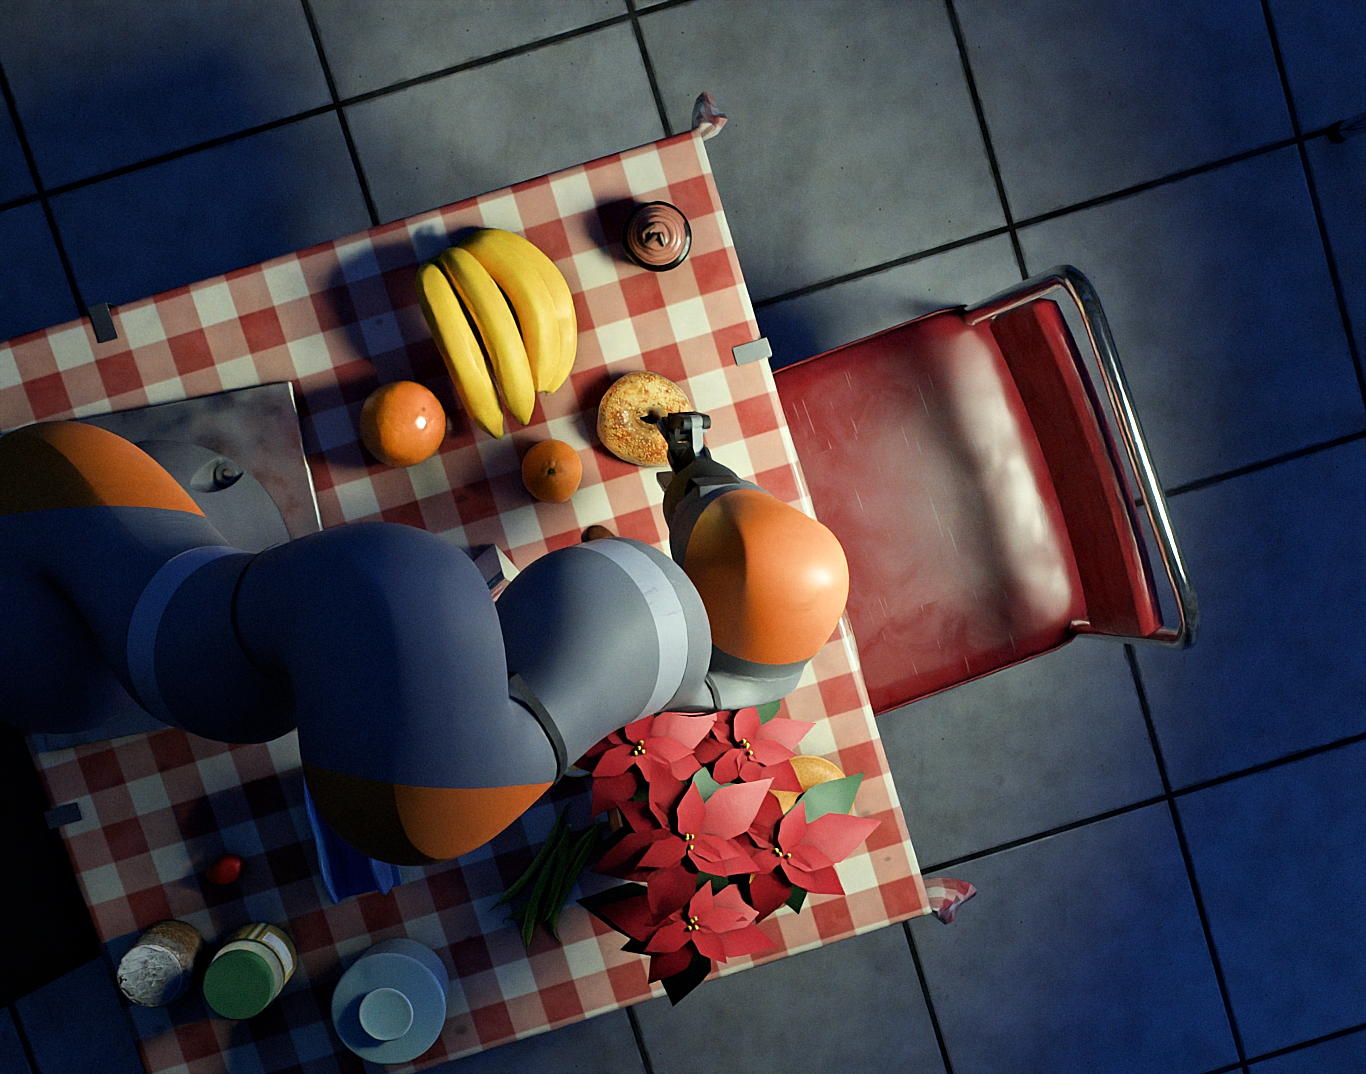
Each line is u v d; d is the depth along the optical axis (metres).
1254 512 2.749
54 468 1.498
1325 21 2.668
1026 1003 2.825
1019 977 2.820
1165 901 2.815
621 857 1.718
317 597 1.268
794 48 2.641
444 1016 1.933
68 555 1.459
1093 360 2.712
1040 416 2.056
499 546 1.965
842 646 1.993
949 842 2.790
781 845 1.757
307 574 1.279
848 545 2.272
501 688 1.304
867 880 2.025
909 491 2.268
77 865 1.986
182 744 1.976
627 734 1.731
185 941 1.942
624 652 1.405
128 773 1.977
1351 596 2.771
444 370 1.940
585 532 1.967
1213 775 2.795
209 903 1.997
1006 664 2.312
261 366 1.932
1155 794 2.794
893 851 2.022
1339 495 2.751
